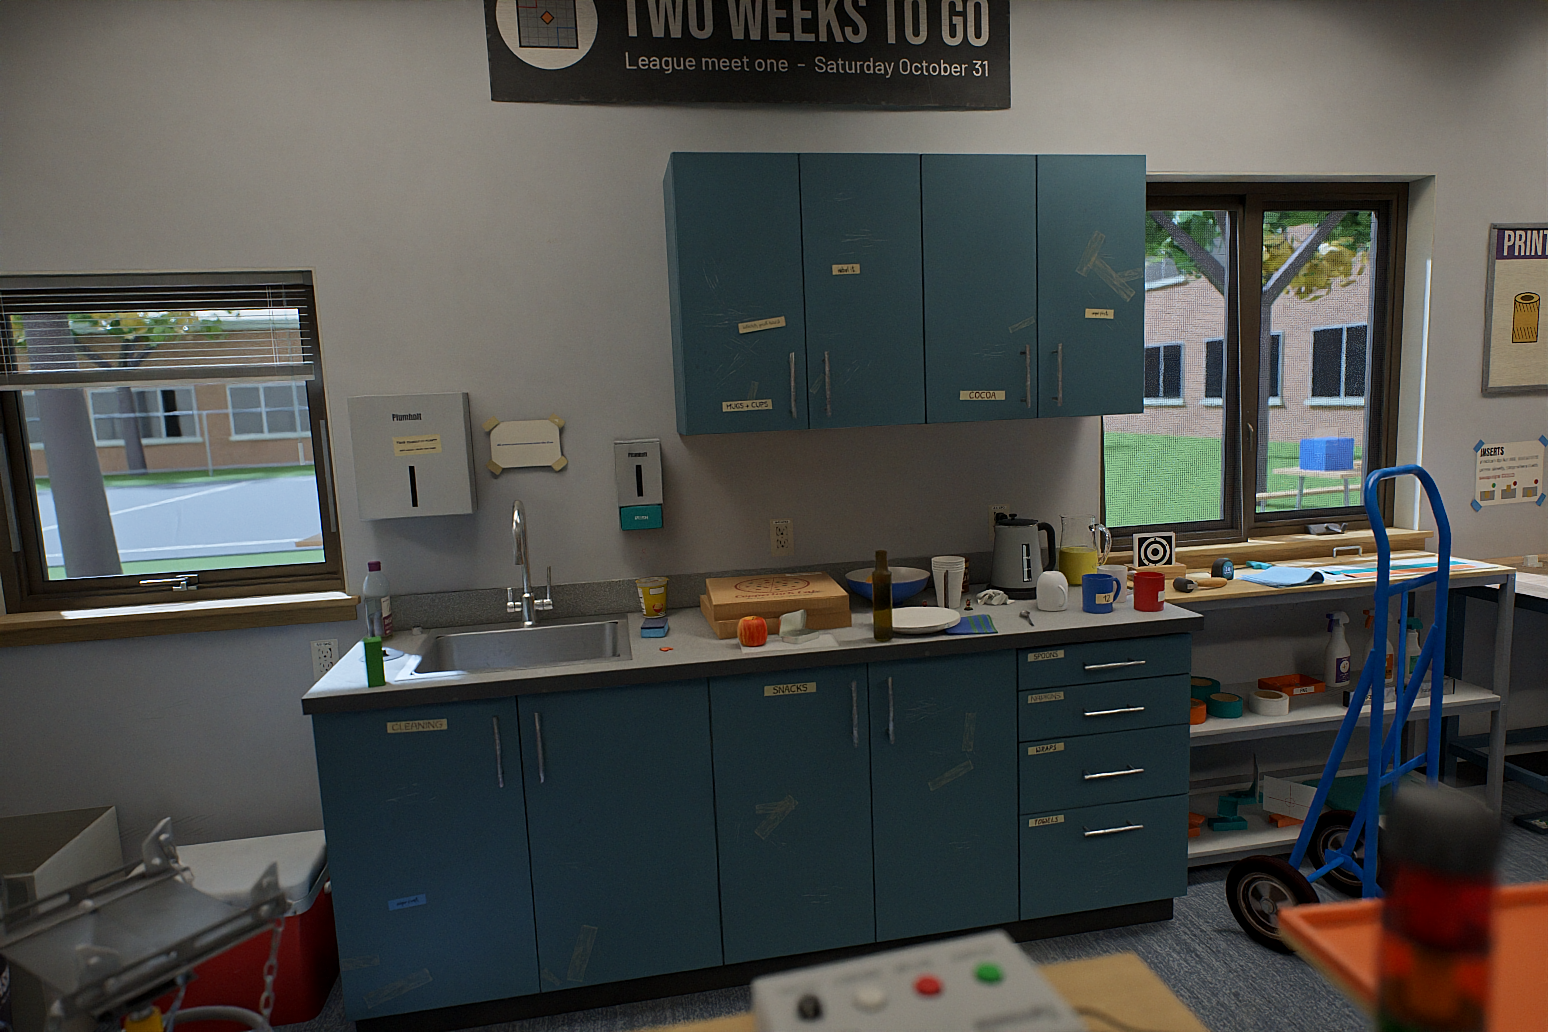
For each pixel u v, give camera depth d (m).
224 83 2.453
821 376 2.506
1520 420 3.331
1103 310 2.631
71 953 1.407
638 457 2.665
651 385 2.753
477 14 2.545
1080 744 2.516
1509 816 3.244
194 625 2.592
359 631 2.686
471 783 2.225
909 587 2.664
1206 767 3.267
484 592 2.717
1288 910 1.012
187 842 2.670
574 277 2.675
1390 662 3.167
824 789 2.395
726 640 2.434
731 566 2.865
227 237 2.499
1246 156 3.012
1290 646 3.270
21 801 2.576
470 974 2.282
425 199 2.578
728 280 2.430
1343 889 2.798
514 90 2.580
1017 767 2.502
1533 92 3.178
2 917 1.453
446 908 2.251
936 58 2.780
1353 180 3.184
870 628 2.496
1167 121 2.948
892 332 2.527
